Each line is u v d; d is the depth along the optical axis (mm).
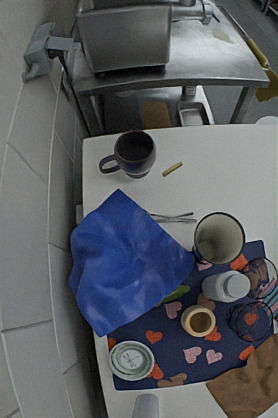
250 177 579
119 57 642
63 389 389
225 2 2376
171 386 433
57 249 557
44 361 358
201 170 589
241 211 554
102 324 432
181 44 771
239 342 458
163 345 467
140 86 728
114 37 564
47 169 548
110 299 442
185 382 435
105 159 509
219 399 409
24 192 418
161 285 481
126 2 470
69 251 652
